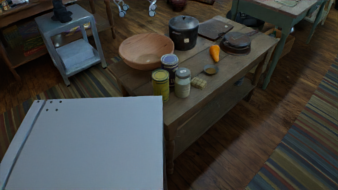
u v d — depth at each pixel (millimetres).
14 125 1588
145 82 1033
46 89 1935
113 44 2559
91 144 496
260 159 1349
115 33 2788
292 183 1202
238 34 1252
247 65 1132
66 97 1838
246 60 1166
